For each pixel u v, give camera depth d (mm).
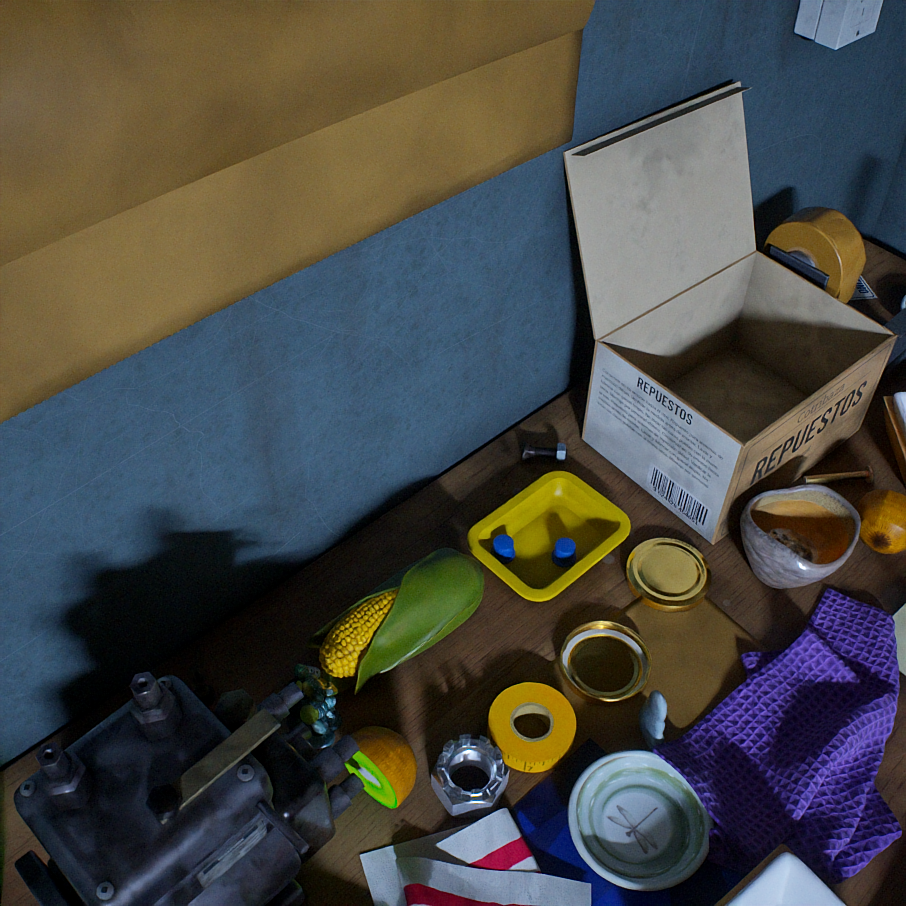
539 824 631
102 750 482
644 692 702
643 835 617
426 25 362
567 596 763
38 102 277
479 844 611
